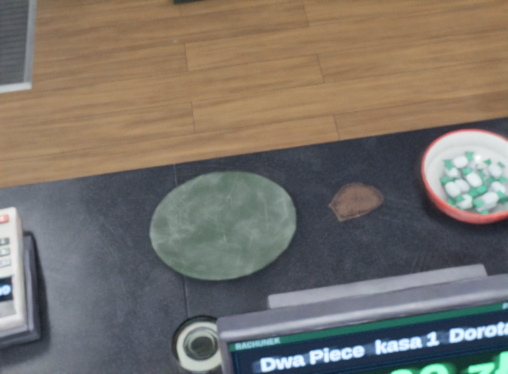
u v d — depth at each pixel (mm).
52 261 968
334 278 933
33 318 884
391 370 618
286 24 2577
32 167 2246
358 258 949
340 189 1015
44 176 2223
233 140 2272
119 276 950
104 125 2335
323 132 2274
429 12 2579
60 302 932
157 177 1043
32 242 973
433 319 593
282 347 590
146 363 877
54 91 2435
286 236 956
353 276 934
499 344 617
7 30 2621
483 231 965
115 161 2245
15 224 953
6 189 1043
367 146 1059
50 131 2331
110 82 2448
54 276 955
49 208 1020
